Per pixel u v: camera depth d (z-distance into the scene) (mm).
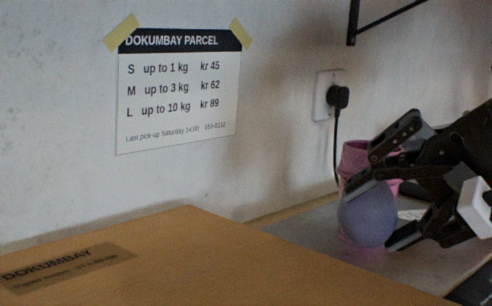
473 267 724
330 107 1034
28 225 653
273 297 553
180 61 765
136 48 709
